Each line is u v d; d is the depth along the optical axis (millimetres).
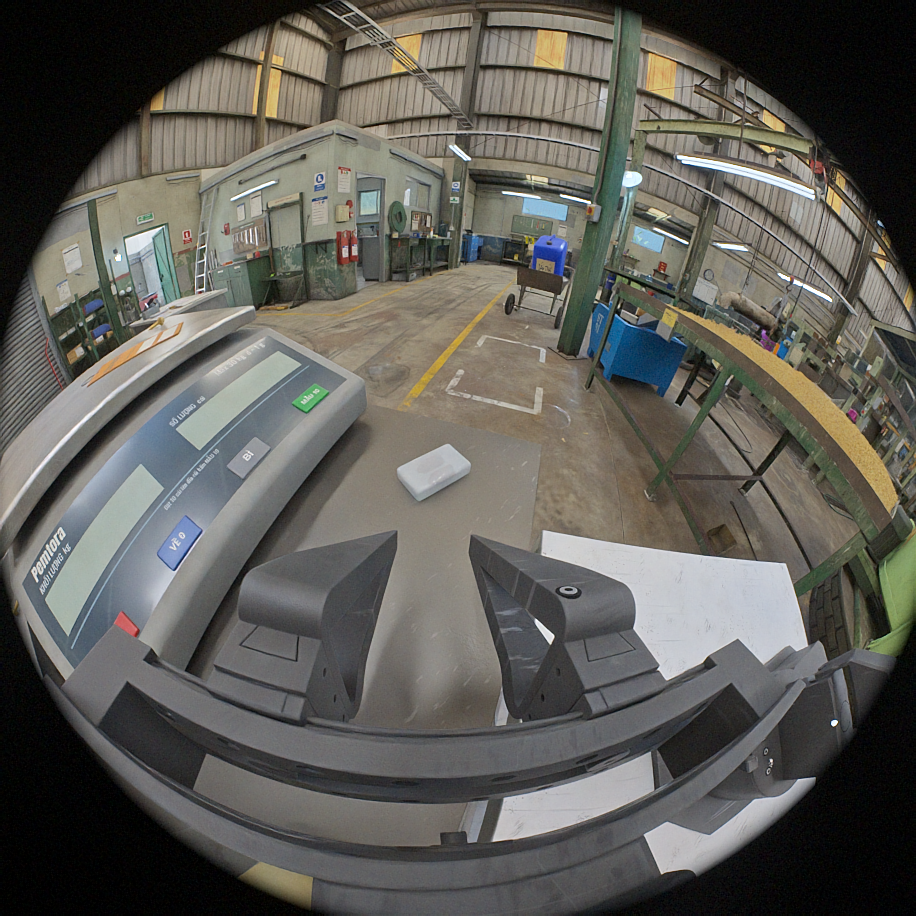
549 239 2575
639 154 2350
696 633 209
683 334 1046
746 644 186
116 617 56
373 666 120
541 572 71
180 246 2512
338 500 193
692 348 2918
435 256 6348
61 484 59
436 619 143
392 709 104
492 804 122
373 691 110
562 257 2579
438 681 118
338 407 211
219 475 133
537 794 113
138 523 88
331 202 2534
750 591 237
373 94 3127
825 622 556
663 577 262
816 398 555
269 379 189
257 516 144
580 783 117
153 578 81
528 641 79
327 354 2191
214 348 188
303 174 2221
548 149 3909
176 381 147
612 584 58
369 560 76
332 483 204
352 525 181
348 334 2539
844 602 481
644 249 6981
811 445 453
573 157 3885
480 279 5391
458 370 2108
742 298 2435
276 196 2447
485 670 124
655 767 112
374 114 3626
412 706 107
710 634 205
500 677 122
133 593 69
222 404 156
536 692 55
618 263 3934
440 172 4624
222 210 2537
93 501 71
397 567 164
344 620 77
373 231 5978
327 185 2355
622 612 52
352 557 71
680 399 2202
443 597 153
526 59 2038
